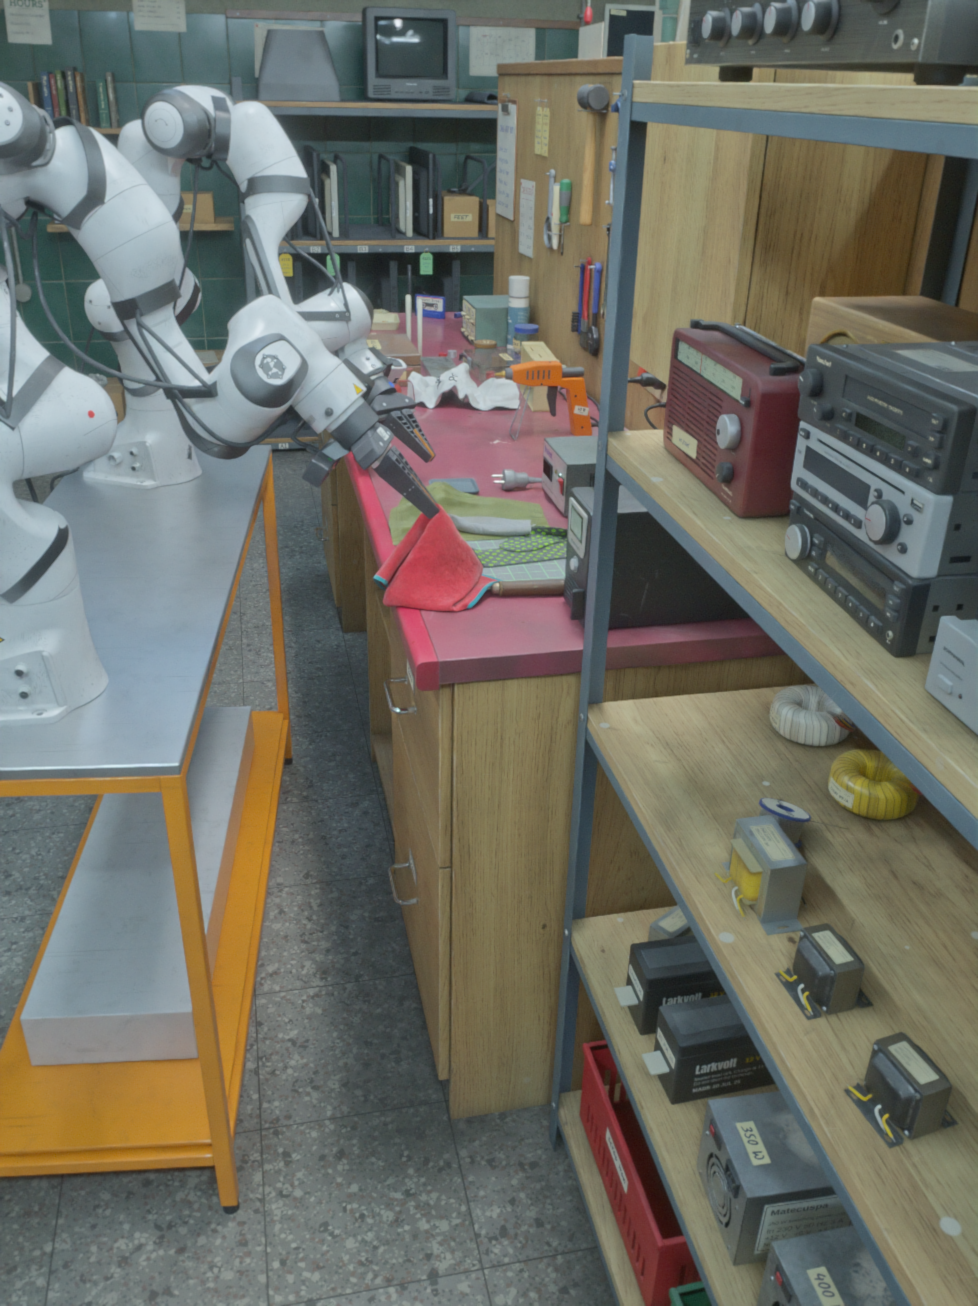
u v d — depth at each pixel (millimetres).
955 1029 919
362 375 1462
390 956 2115
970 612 751
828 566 839
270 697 2986
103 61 4595
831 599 839
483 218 4689
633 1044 1351
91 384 1277
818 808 1200
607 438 1205
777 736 1332
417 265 5246
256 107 1788
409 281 3317
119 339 1945
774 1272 1000
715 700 1406
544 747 1485
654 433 1228
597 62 2309
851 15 741
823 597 842
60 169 1266
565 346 2728
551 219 2723
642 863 1617
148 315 1376
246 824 2228
